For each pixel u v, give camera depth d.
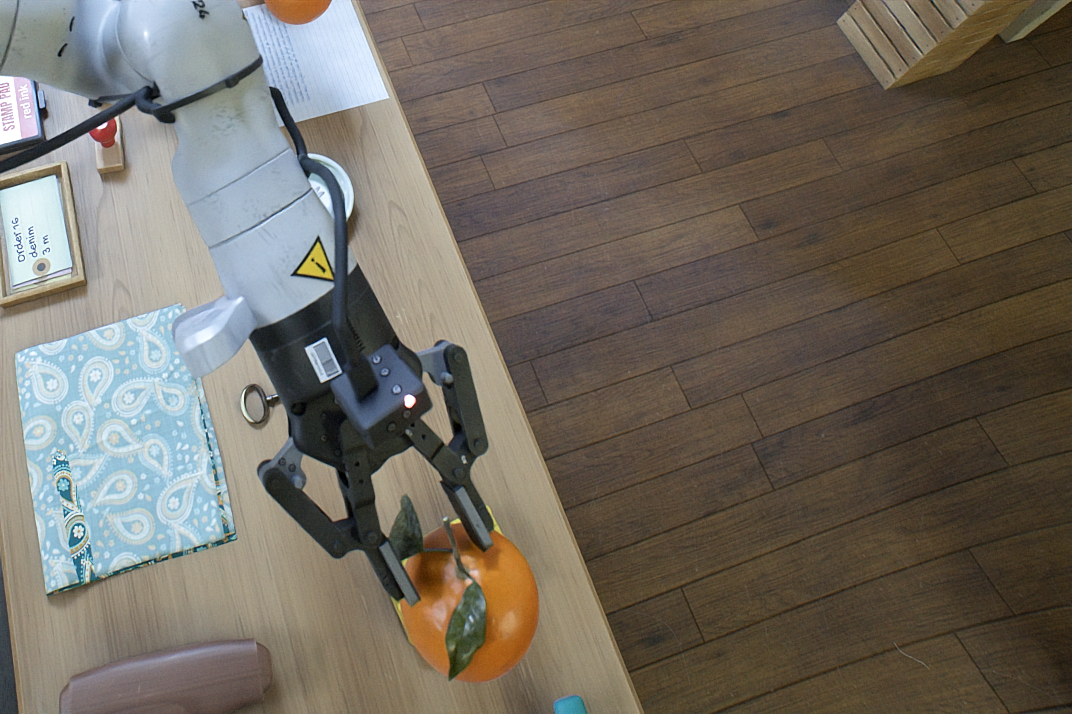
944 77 2.081
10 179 0.980
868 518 1.593
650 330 1.769
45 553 0.795
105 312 0.920
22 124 1.014
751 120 2.018
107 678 0.723
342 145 1.021
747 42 2.128
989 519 1.598
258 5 1.124
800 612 1.517
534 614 0.509
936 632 1.511
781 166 1.959
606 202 1.910
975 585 1.547
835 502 1.607
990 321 1.781
